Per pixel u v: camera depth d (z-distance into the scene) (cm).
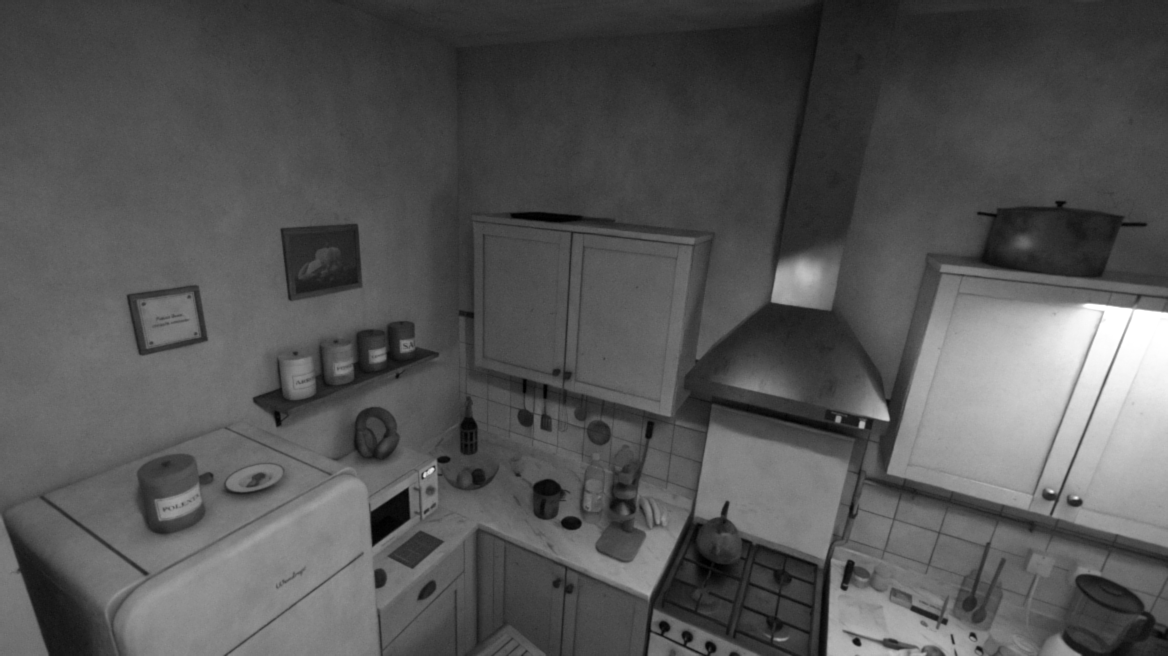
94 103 130.8
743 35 183.8
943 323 151.3
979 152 161.5
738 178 196.3
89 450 143.6
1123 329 133.4
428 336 259.9
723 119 193.7
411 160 228.0
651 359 199.2
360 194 207.5
